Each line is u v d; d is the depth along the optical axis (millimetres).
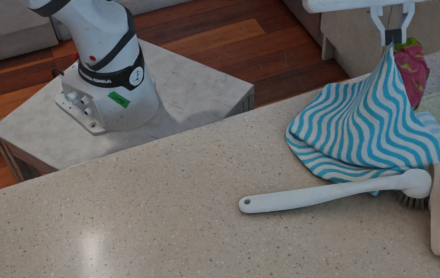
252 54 2334
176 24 2504
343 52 2047
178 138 800
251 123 813
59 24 2404
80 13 890
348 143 711
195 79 1186
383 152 715
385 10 1694
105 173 762
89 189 745
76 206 727
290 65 2274
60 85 1195
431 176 682
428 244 663
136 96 1062
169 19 2533
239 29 2456
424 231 675
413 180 682
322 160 747
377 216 693
